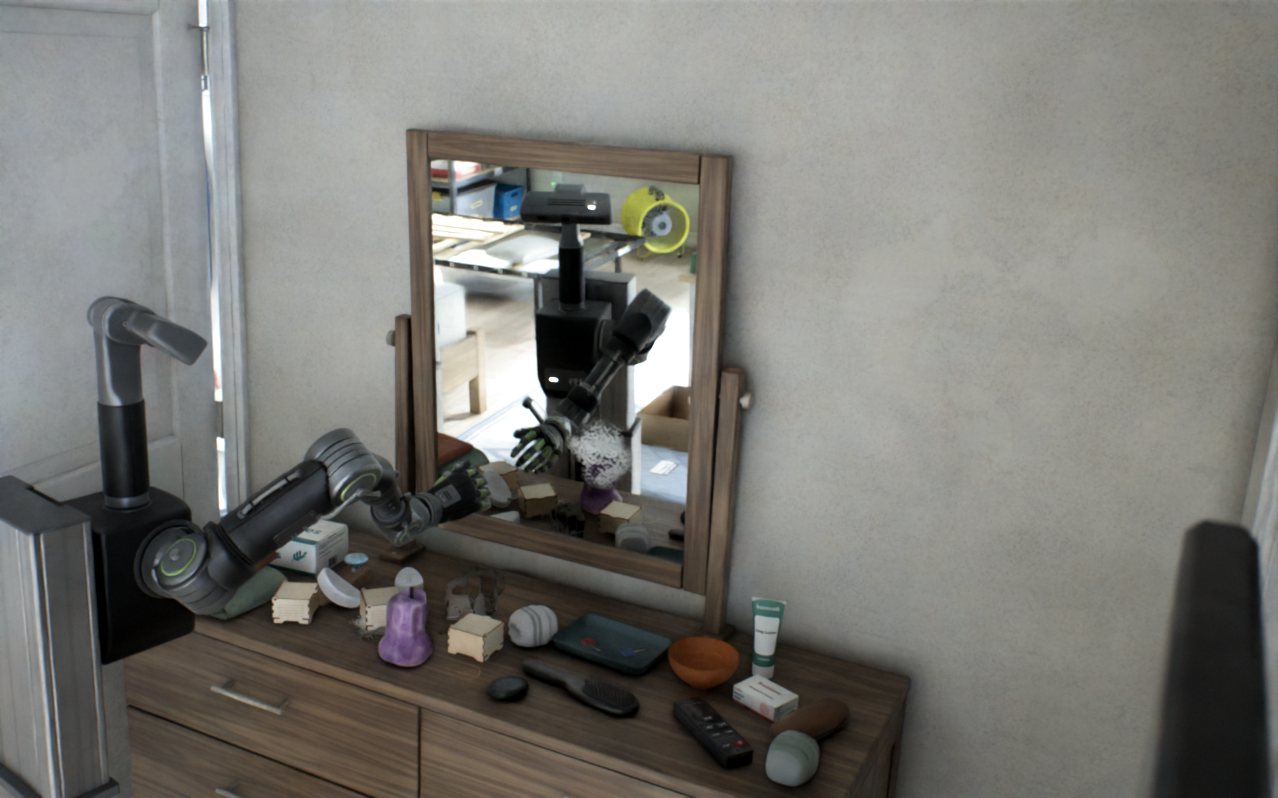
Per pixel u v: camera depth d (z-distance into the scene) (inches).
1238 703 8.27
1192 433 71.09
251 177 99.36
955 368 76.58
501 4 85.55
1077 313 72.55
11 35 82.00
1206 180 67.92
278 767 84.36
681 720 74.41
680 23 79.88
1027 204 72.50
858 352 79.22
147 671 88.54
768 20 77.18
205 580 66.06
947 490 78.52
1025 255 73.18
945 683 81.46
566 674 78.22
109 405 67.45
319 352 100.11
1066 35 69.55
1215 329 69.35
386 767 79.60
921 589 80.79
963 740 81.75
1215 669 8.74
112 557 66.64
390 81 91.18
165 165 96.63
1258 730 8.07
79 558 63.60
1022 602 77.87
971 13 71.61
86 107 88.65
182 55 96.47
